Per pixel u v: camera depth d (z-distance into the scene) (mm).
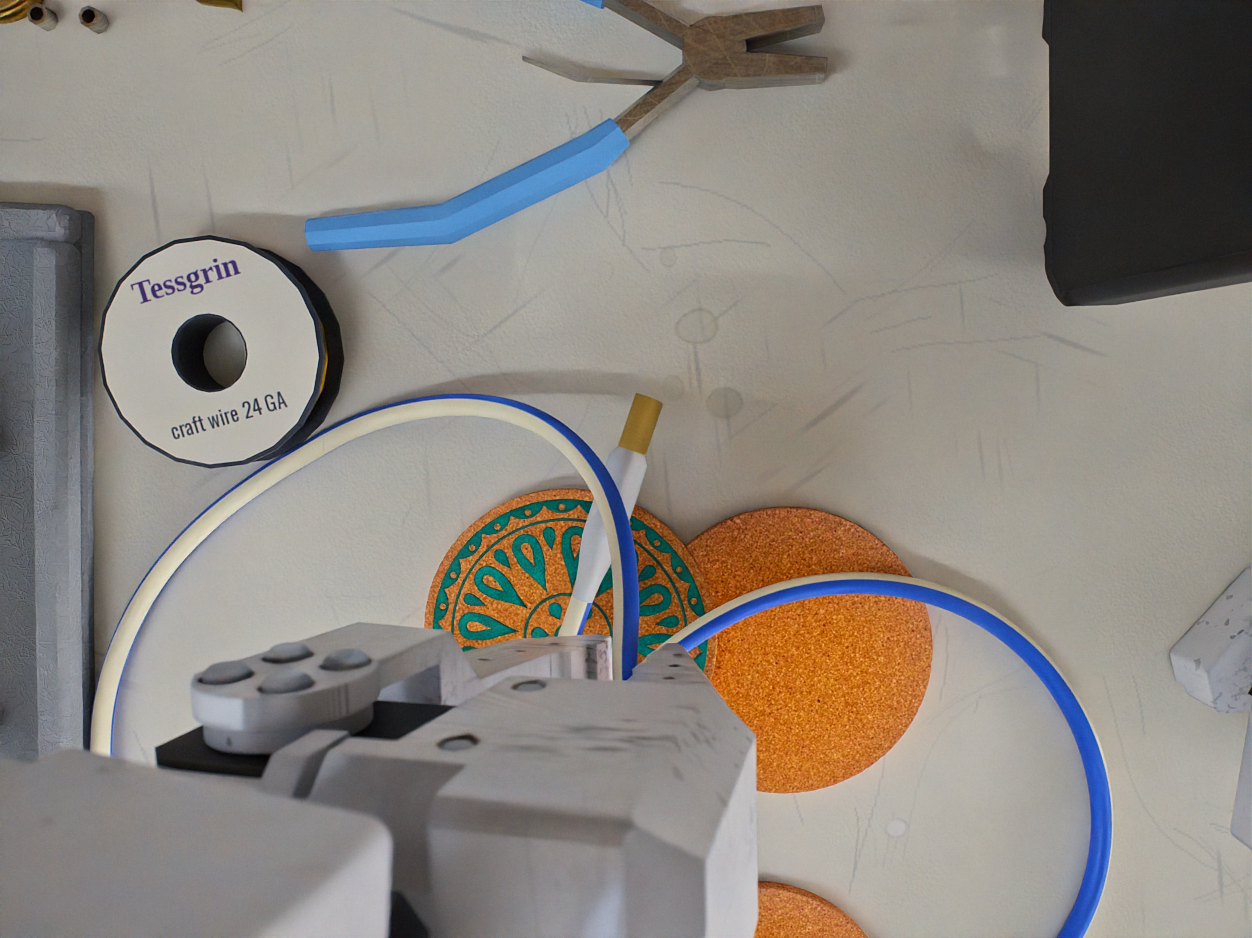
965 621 211
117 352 196
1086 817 215
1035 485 208
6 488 209
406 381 208
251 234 206
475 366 208
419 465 210
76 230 199
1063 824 216
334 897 58
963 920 219
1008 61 199
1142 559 209
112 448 211
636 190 203
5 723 215
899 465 208
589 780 86
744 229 203
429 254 205
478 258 205
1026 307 204
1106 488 207
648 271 205
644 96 196
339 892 58
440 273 206
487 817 81
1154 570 209
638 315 206
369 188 204
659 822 81
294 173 204
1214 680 196
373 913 63
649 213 204
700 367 207
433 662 128
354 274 206
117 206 206
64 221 196
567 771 88
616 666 169
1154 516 208
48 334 197
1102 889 212
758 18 191
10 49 203
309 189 205
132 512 213
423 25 200
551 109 202
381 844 63
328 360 207
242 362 209
